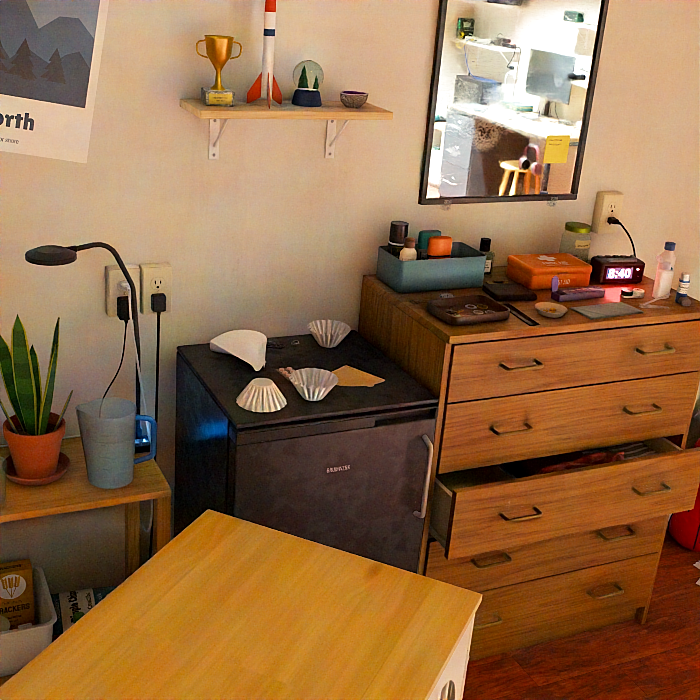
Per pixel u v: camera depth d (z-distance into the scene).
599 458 2.511
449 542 2.348
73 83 2.135
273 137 2.373
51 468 2.210
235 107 2.185
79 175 2.214
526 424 2.416
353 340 2.545
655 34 2.730
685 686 2.686
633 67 2.740
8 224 2.188
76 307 2.322
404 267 2.452
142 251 2.340
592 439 2.544
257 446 2.090
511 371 2.299
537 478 2.393
